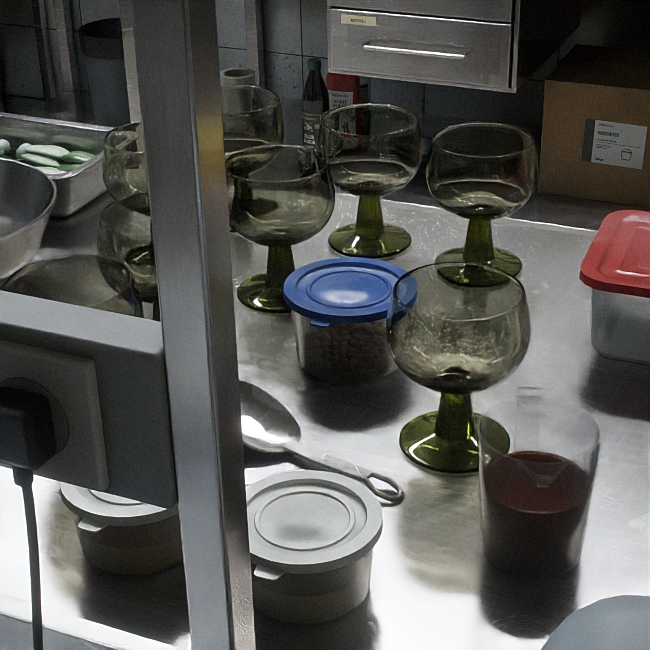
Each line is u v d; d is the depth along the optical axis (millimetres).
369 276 1218
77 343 688
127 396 690
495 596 920
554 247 1437
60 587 940
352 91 3491
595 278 1161
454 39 2989
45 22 4264
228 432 695
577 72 3186
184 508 717
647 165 3139
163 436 694
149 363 672
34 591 764
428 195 3289
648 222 1276
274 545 885
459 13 2956
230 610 742
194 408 680
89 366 682
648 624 496
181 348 665
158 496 714
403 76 3084
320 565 862
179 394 680
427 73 3055
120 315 711
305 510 918
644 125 3097
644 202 3187
